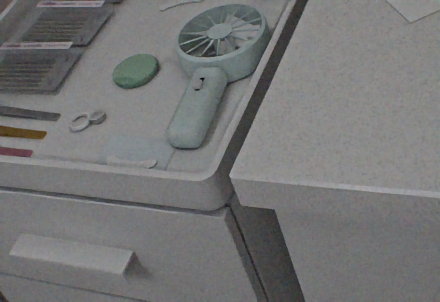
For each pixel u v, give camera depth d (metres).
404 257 0.464
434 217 0.394
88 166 0.609
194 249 0.637
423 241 0.445
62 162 0.623
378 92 0.451
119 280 0.679
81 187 0.632
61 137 0.700
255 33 0.696
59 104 0.742
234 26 0.695
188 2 0.811
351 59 0.482
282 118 0.459
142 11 0.829
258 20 0.713
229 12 0.731
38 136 0.707
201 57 0.728
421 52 0.466
